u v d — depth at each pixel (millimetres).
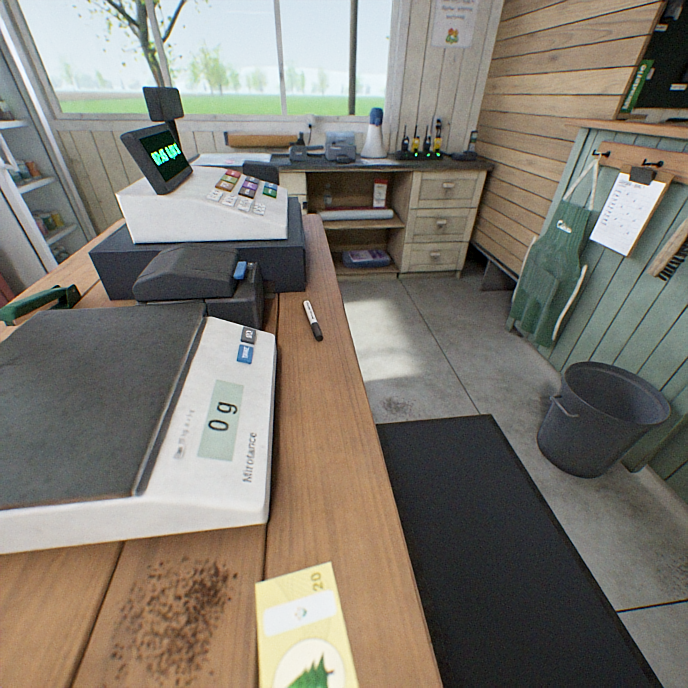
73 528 289
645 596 1069
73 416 318
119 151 2450
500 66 2233
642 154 1311
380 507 358
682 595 1073
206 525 314
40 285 750
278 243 689
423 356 2036
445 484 1361
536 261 1876
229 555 319
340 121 2546
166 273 505
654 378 1338
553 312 1770
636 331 1398
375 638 272
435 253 2689
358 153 2649
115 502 276
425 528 1222
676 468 1278
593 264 1583
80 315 461
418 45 2295
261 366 461
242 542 328
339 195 2792
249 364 453
